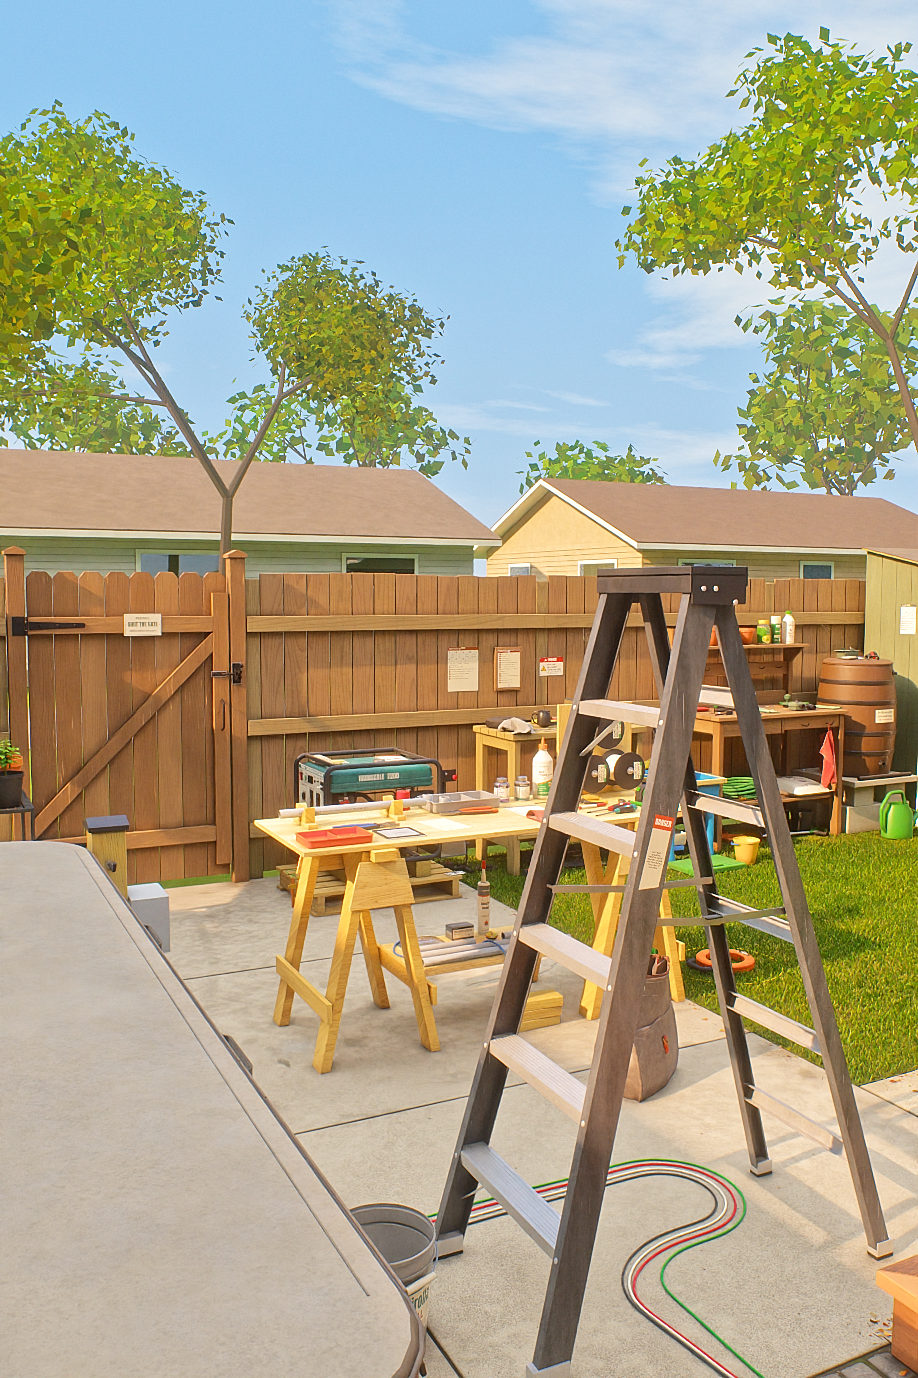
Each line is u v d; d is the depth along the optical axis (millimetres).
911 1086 3782
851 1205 3039
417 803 4423
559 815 2762
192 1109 1304
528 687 7303
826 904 6003
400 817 4313
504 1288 2676
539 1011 4301
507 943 4435
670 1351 2446
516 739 6574
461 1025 4337
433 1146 3377
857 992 4693
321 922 5695
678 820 7934
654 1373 2375
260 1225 1063
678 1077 3865
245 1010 4483
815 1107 3631
